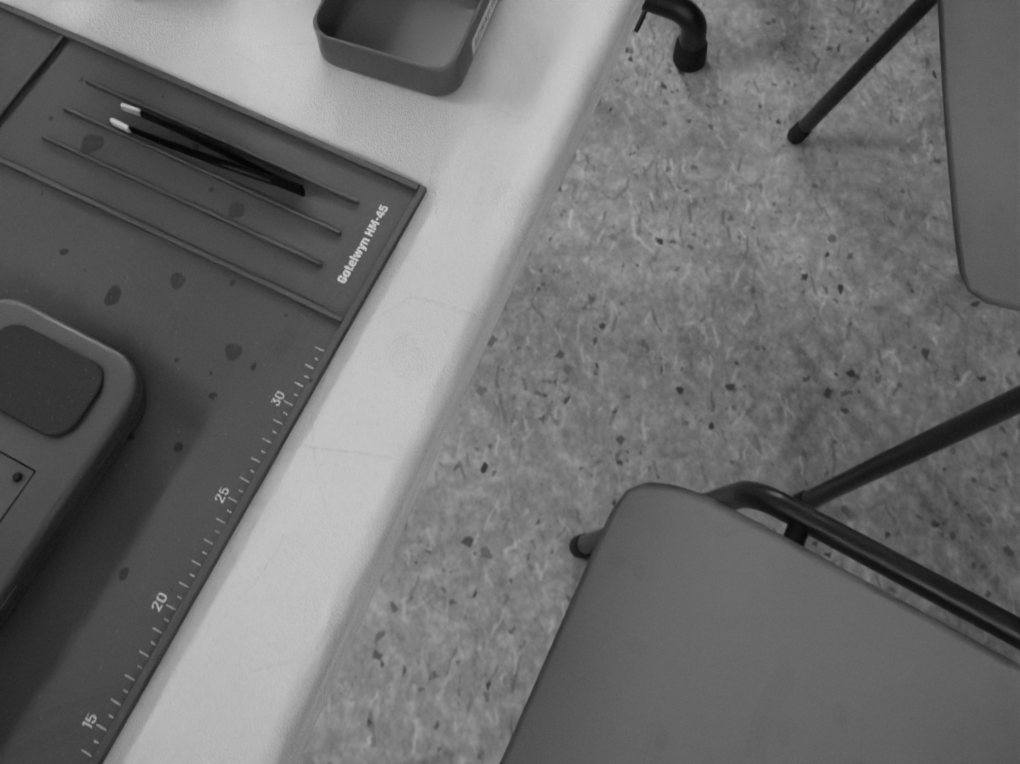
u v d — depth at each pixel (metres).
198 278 0.626
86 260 0.634
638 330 1.402
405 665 1.232
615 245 1.457
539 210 0.669
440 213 0.644
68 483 0.554
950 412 1.345
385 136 0.669
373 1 0.712
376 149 0.665
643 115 1.548
